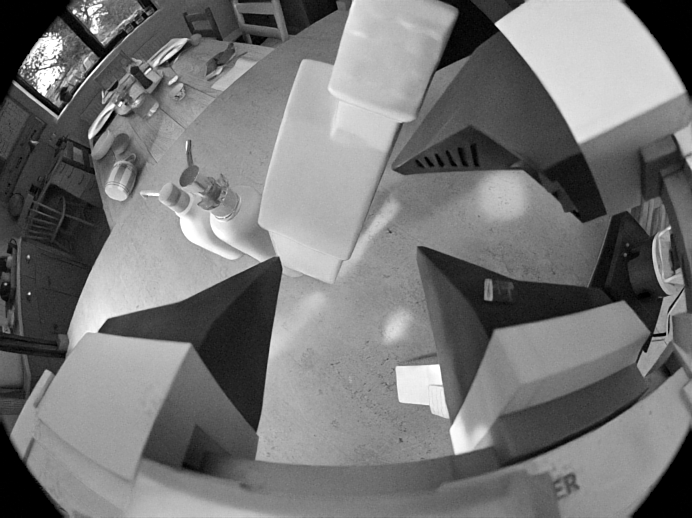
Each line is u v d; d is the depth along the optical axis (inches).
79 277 56.64
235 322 2.39
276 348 14.93
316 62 3.11
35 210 45.00
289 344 14.85
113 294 18.98
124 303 18.36
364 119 3.15
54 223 58.69
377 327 14.20
